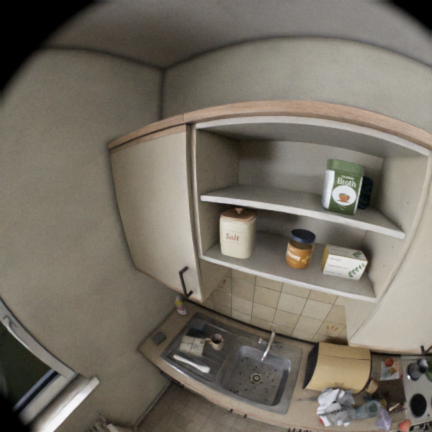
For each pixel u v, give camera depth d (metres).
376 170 0.435
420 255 0.243
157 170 0.443
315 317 0.843
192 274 0.585
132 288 0.796
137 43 0.244
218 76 0.484
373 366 0.692
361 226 0.320
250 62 0.412
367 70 0.264
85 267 0.517
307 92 0.414
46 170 0.275
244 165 0.637
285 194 0.514
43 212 0.305
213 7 0.146
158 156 0.418
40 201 0.284
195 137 0.370
